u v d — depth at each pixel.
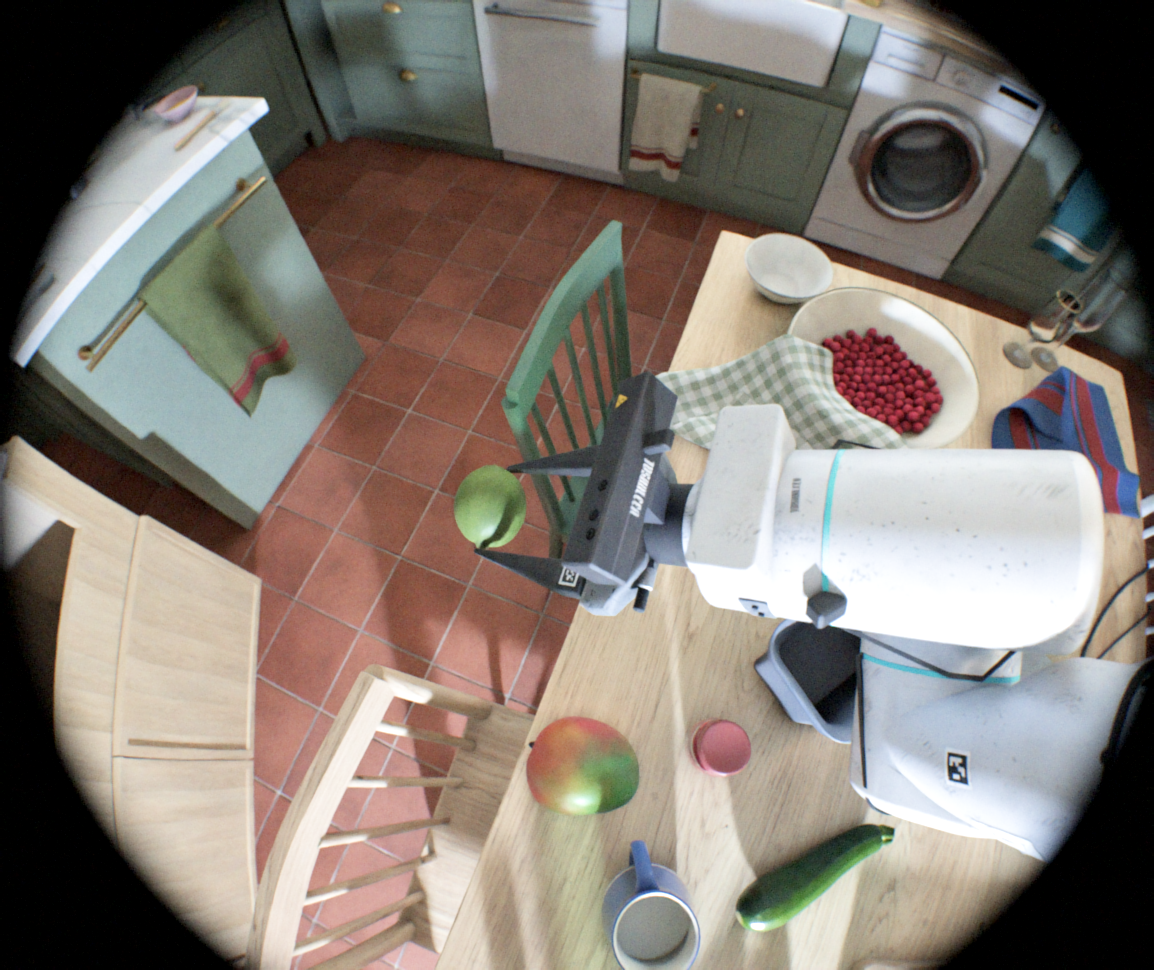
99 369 0.933
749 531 0.248
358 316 1.901
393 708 1.311
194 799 0.913
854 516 0.241
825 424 0.694
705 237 2.092
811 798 0.563
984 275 1.851
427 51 1.904
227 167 1.053
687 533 0.309
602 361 1.806
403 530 1.528
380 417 1.702
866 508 0.239
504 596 1.442
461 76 1.954
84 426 1.144
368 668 0.553
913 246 1.918
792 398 0.721
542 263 2.019
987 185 1.601
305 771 1.236
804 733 0.595
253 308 1.167
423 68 1.969
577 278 0.774
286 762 1.244
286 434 1.554
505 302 1.927
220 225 1.040
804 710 0.493
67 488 0.767
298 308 1.430
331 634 1.392
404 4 1.742
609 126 1.939
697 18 1.486
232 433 1.346
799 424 0.729
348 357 1.720
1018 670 0.281
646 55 1.681
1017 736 0.209
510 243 2.071
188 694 0.975
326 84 2.195
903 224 1.862
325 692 1.324
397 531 1.526
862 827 0.526
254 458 1.455
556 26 1.666
